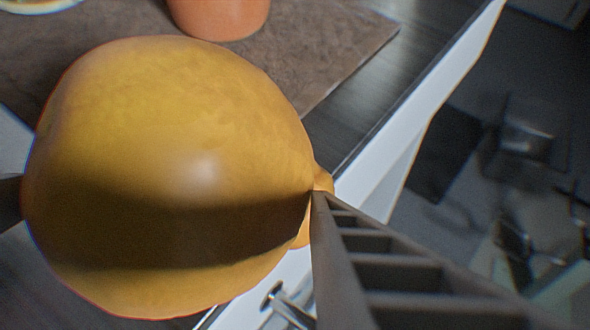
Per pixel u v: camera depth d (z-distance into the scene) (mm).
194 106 86
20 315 169
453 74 357
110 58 92
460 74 388
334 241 69
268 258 104
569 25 1879
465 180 1397
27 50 254
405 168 577
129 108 84
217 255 91
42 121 103
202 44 101
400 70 264
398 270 61
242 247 95
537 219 1319
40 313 170
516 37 1858
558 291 1027
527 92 1656
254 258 99
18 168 210
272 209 97
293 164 102
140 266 87
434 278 61
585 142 1517
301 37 273
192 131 85
